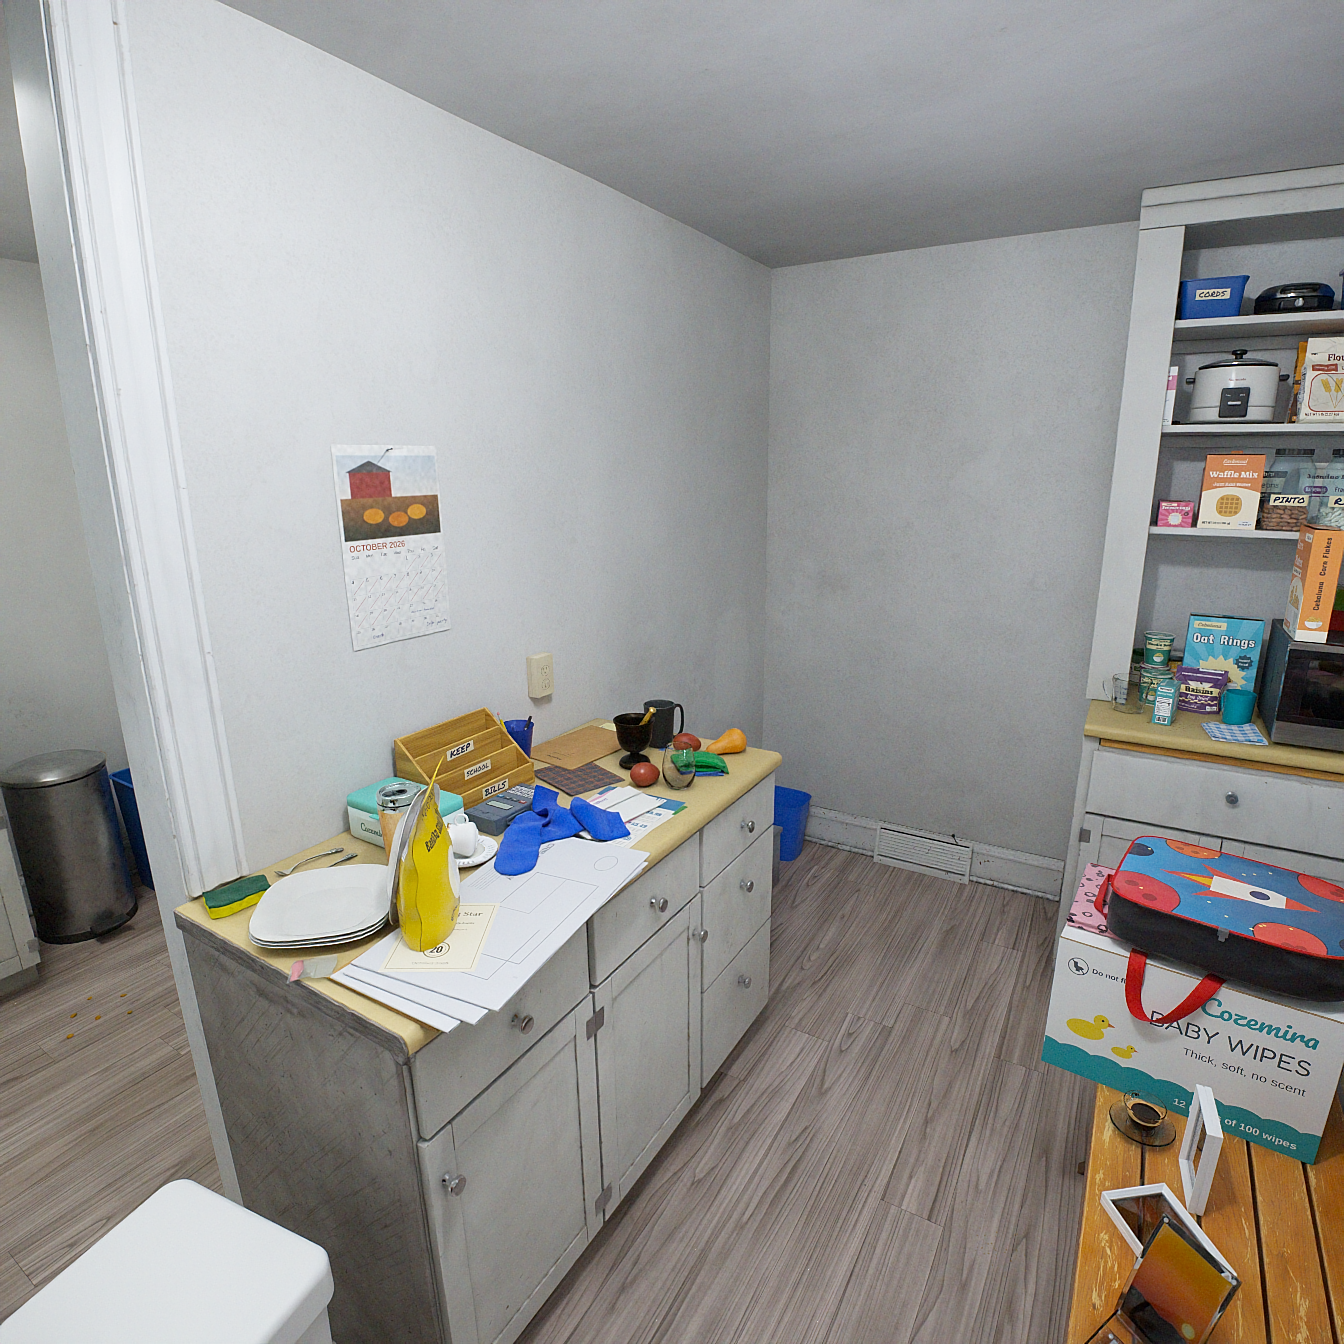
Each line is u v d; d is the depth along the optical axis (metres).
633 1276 1.626
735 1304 1.565
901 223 2.520
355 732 1.688
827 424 3.138
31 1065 2.201
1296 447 2.352
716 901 1.921
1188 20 1.294
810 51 1.435
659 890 1.663
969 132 1.799
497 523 1.980
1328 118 1.662
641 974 1.651
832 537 3.233
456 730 1.901
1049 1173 1.852
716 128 1.791
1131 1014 1.455
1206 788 2.185
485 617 1.986
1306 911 1.350
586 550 2.310
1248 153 1.878
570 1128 1.486
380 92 1.531
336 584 1.602
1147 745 2.252
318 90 1.420
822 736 3.460
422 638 1.817
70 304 1.164
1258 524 2.398
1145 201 2.161
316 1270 1.062
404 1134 1.131
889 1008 2.457
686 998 1.855
